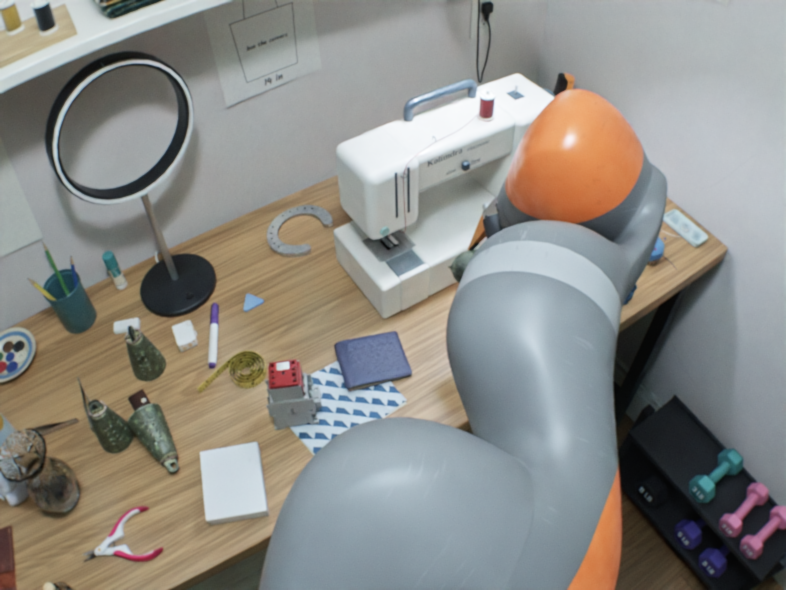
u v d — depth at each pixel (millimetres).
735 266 1248
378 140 968
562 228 484
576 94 568
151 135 1062
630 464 1618
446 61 1343
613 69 1311
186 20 954
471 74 1412
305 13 1073
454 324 472
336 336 1086
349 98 1267
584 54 1365
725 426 1468
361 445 353
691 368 1507
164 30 943
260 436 963
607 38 1280
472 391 463
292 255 1200
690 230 1244
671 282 1157
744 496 1333
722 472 1335
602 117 553
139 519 868
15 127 889
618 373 1775
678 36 1112
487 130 996
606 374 437
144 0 743
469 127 994
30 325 1103
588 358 431
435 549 322
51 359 1053
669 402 1511
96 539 843
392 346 1057
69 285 1086
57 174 831
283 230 1252
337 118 1285
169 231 1227
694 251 1210
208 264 1179
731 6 968
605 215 582
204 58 1023
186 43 984
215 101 1095
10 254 1030
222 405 999
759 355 1279
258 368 1028
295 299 1139
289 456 942
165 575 814
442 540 323
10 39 705
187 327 1074
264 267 1189
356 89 1261
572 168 553
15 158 923
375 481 331
